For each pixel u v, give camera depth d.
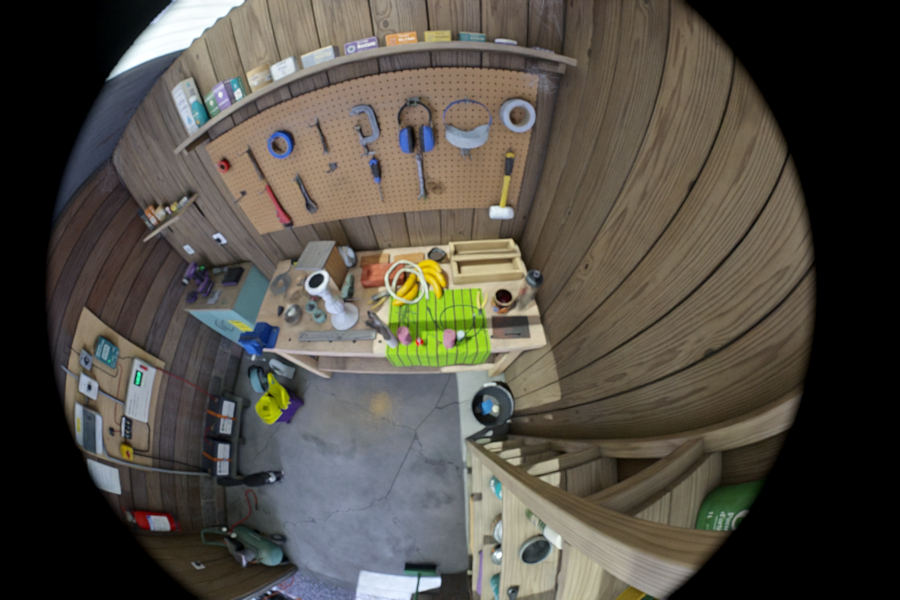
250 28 0.223
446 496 1.144
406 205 0.965
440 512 1.075
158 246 0.855
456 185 0.880
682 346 0.244
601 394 0.499
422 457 1.318
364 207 0.963
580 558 0.086
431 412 1.500
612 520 0.085
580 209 0.590
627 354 0.412
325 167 0.773
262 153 0.660
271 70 0.351
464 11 0.319
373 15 0.322
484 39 0.367
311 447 1.349
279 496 1.073
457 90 0.551
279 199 0.869
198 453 0.904
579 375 0.631
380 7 0.299
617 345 0.454
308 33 0.329
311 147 0.689
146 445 0.423
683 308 0.248
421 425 1.450
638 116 0.254
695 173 0.170
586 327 0.607
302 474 1.215
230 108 0.364
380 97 0.565
